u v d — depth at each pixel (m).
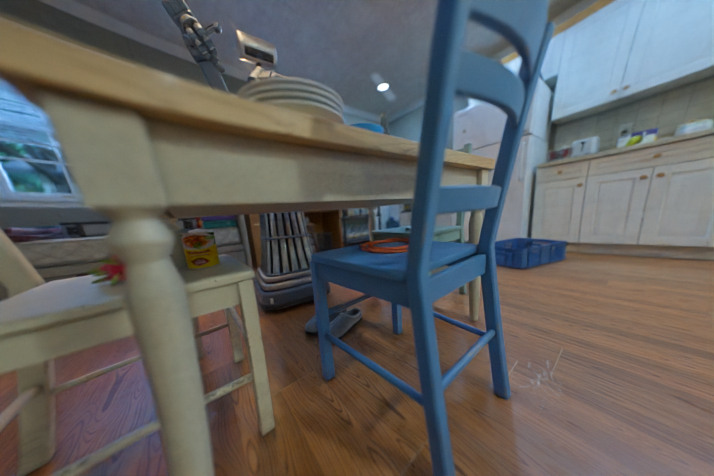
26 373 0.572
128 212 0.273
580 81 2.191
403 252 0.611
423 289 0.396
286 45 2.377
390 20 2.185
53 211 1.942
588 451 0.519
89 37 2.074
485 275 0.616
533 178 2.363
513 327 0.983
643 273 1.545
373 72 2.905
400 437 0.551
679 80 1.921
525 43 0.381
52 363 0.605
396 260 0.521
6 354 0.355
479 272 0.586
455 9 0.283
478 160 0.827
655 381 0.700
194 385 0.337
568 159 2.076
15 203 1.903
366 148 0.474
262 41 1.269
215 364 0.884
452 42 0.292
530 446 0.525
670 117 2.074
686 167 1.712
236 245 2.018
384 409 0.626
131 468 0.558
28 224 1.886
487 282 0.615
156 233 0.291
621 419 0.588
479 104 2.418
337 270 0.597
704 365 0.765
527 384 0.685
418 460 0.503
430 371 0.408
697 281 1.387
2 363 0.355
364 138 0.466
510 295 1.311
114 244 0.270
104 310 0.391
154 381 0.308
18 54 0.217
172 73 2.377
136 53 2.227
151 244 0.285
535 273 1.664
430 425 0.431
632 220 1.895
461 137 2.607
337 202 0.547
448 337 0.938
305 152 0.425
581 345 0.852
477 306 1.035
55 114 0.237
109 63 0.243
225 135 0.340
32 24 1.932
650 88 1.966
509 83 0.384
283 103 0.400
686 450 0.535
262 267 1.466
